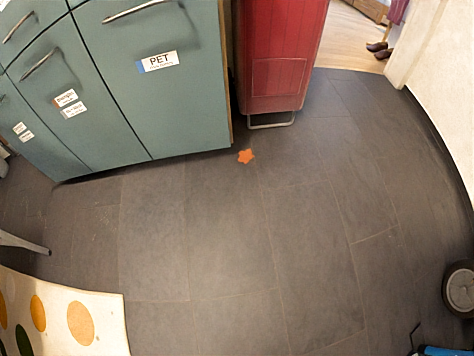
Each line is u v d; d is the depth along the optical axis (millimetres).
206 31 340
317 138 863
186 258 619
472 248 546
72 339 390
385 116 970
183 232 661
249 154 810
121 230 651
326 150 832
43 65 234
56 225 629
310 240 651
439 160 834
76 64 288
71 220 650
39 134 392
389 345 429
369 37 1662
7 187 702
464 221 634
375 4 1928
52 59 239
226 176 767
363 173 779
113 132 523
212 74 443
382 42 1368
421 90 958
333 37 1486
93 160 607
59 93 324
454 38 490
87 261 576
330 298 552
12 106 246
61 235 610
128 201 709
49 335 354
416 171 790
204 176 766
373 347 440
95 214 674
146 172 773
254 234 663
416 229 646
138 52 336
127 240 634
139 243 633
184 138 634
